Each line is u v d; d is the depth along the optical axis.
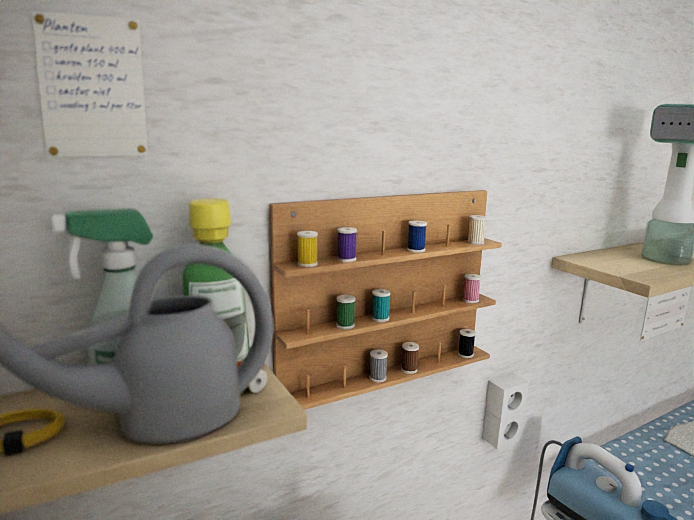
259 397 0.567
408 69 0.713
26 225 0.530
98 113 0.537
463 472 0.996
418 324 0.822
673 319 1.269
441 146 0.774
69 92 0.519
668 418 1.256
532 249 0.934
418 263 0.791
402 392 0.859
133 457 0.459
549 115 0.873
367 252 0.735
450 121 0.771
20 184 0.519
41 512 0.609
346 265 0.676
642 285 0.810
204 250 0.478
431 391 0.894
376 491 0.888
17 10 0.481
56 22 0.498
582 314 1.053
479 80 0.779
